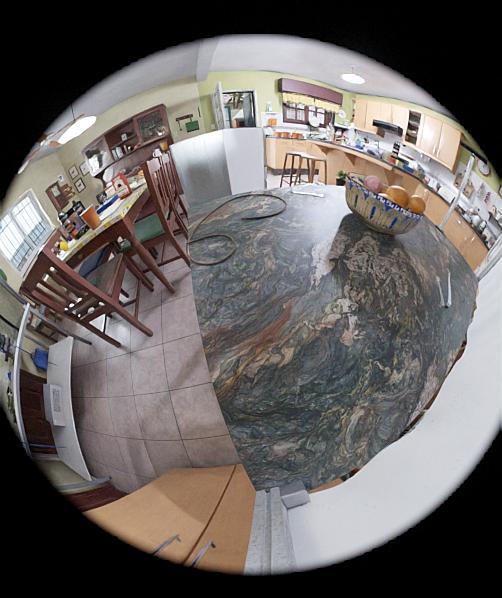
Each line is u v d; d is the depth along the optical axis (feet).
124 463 1.491
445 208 2.661
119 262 2.449
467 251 2.294
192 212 1.320
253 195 1.408
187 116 3.885
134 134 3.243
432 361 0.503
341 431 0.448
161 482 0.980
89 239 1.508
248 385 0.585
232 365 0.630
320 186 1.564
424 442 0.206
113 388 2.519
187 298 3.664
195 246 1.025
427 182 3.207
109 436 1.818
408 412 0.410
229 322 0.728
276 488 0.327
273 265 0.884
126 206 1.690
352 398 0.514
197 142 3.087
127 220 1.862
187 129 4.695
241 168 4.071
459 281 0.755
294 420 0.501
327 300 0.753
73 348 3.006
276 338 0.677
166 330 3.270
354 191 0.865
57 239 1.715
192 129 4.806
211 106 3.727
